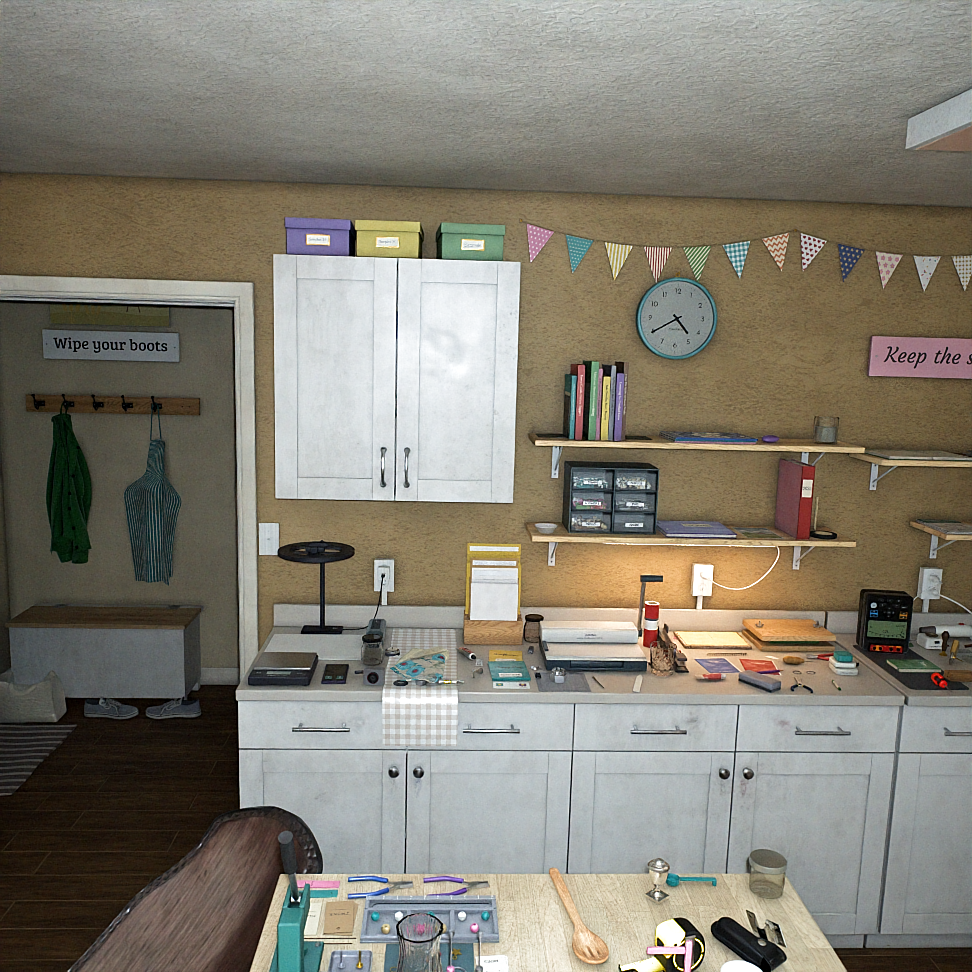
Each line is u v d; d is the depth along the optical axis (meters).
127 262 3.065
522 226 3.105
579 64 1.680
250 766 2.717
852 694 2.752
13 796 3.812
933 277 3.196
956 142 1.926
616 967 1.527
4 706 4.480
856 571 3.353
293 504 3.219
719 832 2.820
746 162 2.514
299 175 2.907
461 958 1.536
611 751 2.765
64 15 1.496
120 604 4.992
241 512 3.204
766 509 3.300
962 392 3.265
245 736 2.702
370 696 2.674
